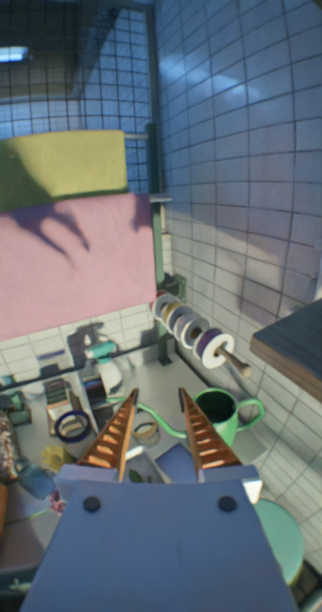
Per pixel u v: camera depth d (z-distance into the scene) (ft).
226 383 2.055
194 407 0.519
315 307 0.738
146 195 1.568
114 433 0.395
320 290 0.990
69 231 1.404
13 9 2.808
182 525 0.166
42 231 1.323
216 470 0.279
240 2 0.748
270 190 1.175
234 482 0.221
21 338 2.018
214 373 2.215
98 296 1.662
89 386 1.567
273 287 1.346
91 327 2.333
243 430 1.744
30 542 0.925
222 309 1.882
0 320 1.380
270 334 0.623
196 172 1.722
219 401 1.758
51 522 1.080
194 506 0.191
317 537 1.116
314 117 0.789
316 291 1.014
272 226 1.239
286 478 1.457
